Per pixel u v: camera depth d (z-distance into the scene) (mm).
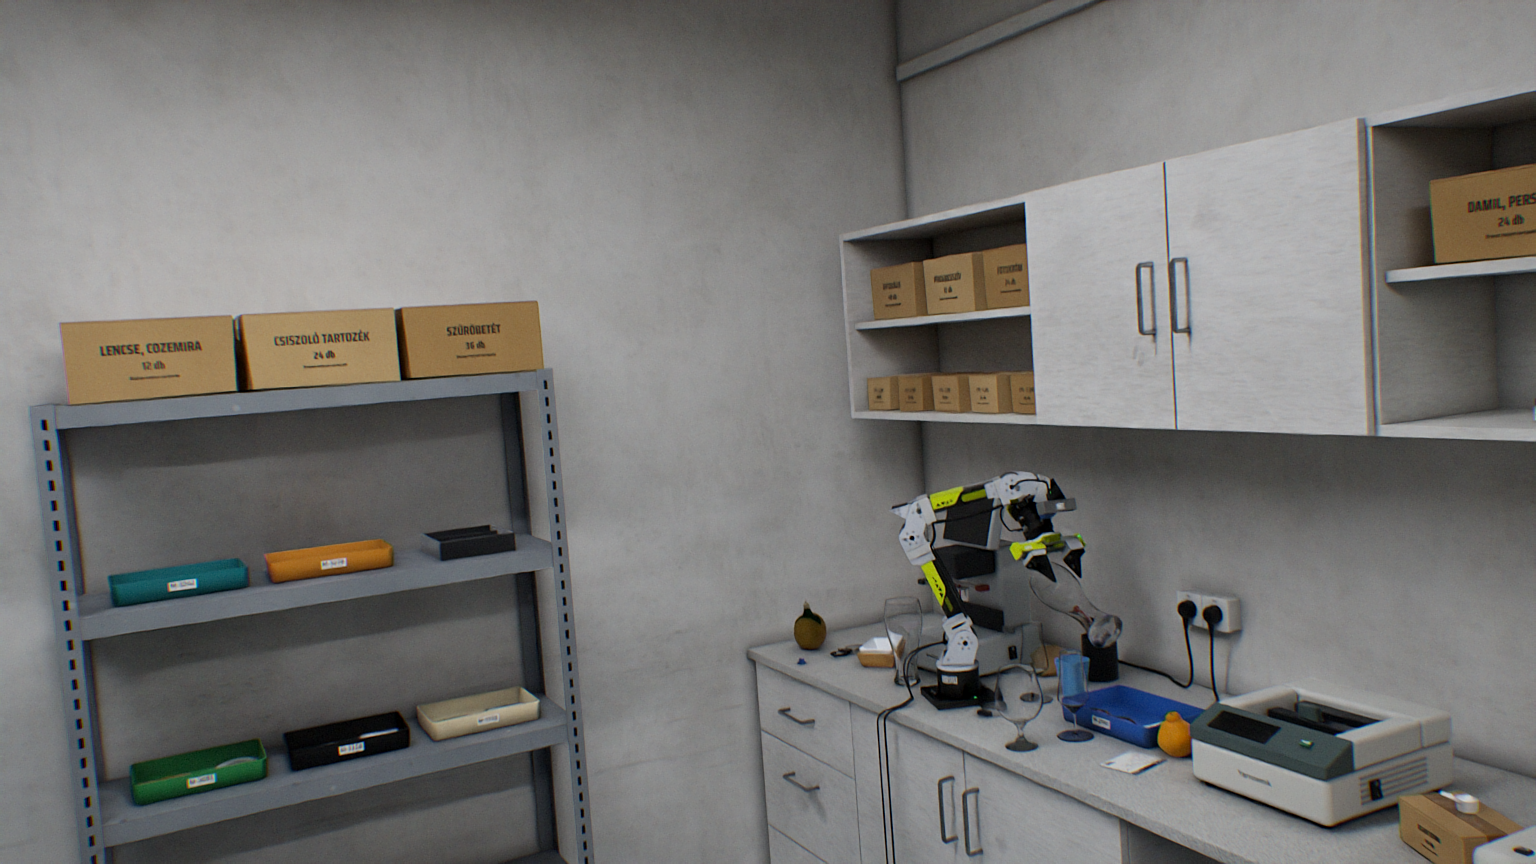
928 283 3078
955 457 3505
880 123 3539
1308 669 2510
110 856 2687
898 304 3205
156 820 2440
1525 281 2038
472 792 3056
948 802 2608
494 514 3057
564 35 3100
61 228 2614
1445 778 2071
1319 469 2438
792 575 3455
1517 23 2028
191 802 2493
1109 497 2967
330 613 2887
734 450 3358
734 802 3394
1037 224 2603
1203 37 2585
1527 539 2095
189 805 2476
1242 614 2645
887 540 3599
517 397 3042
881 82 3536
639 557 3240
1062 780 2247
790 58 3397
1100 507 2998
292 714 2856
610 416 3189
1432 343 2012
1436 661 2262
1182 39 2635
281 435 2824
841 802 3026
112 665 2685
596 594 3188
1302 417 2067
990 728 2564
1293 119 2412
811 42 3426
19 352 2587
